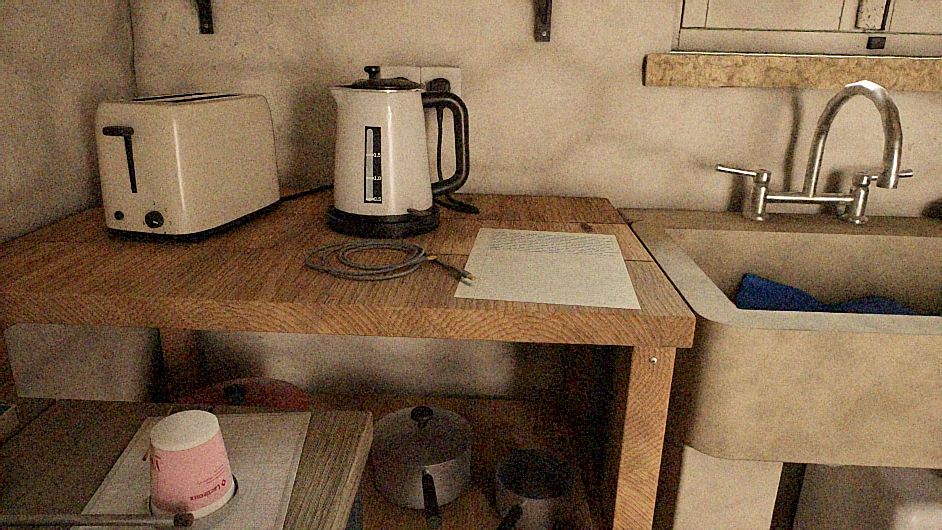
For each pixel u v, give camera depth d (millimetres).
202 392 1111
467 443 1056
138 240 911
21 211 943
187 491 500
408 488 1019
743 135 1209
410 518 1014
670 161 1238
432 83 1126
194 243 903
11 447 611
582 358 1279
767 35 1258
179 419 522
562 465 1068
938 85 1159
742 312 761
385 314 707
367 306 705
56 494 550
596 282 788
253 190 1006
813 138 1149
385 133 920
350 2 1168
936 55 1257
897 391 738
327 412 681
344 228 953
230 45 1196
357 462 611
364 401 1341
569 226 1034
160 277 772
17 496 546
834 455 769
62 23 1009
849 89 1038
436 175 1257
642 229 1102
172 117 847
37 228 976
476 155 1234
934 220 1208
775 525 1477
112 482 561
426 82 1151
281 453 606
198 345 1395
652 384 745
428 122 1218
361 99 914
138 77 1218
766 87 1182
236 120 950
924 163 1213
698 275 883
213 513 512
